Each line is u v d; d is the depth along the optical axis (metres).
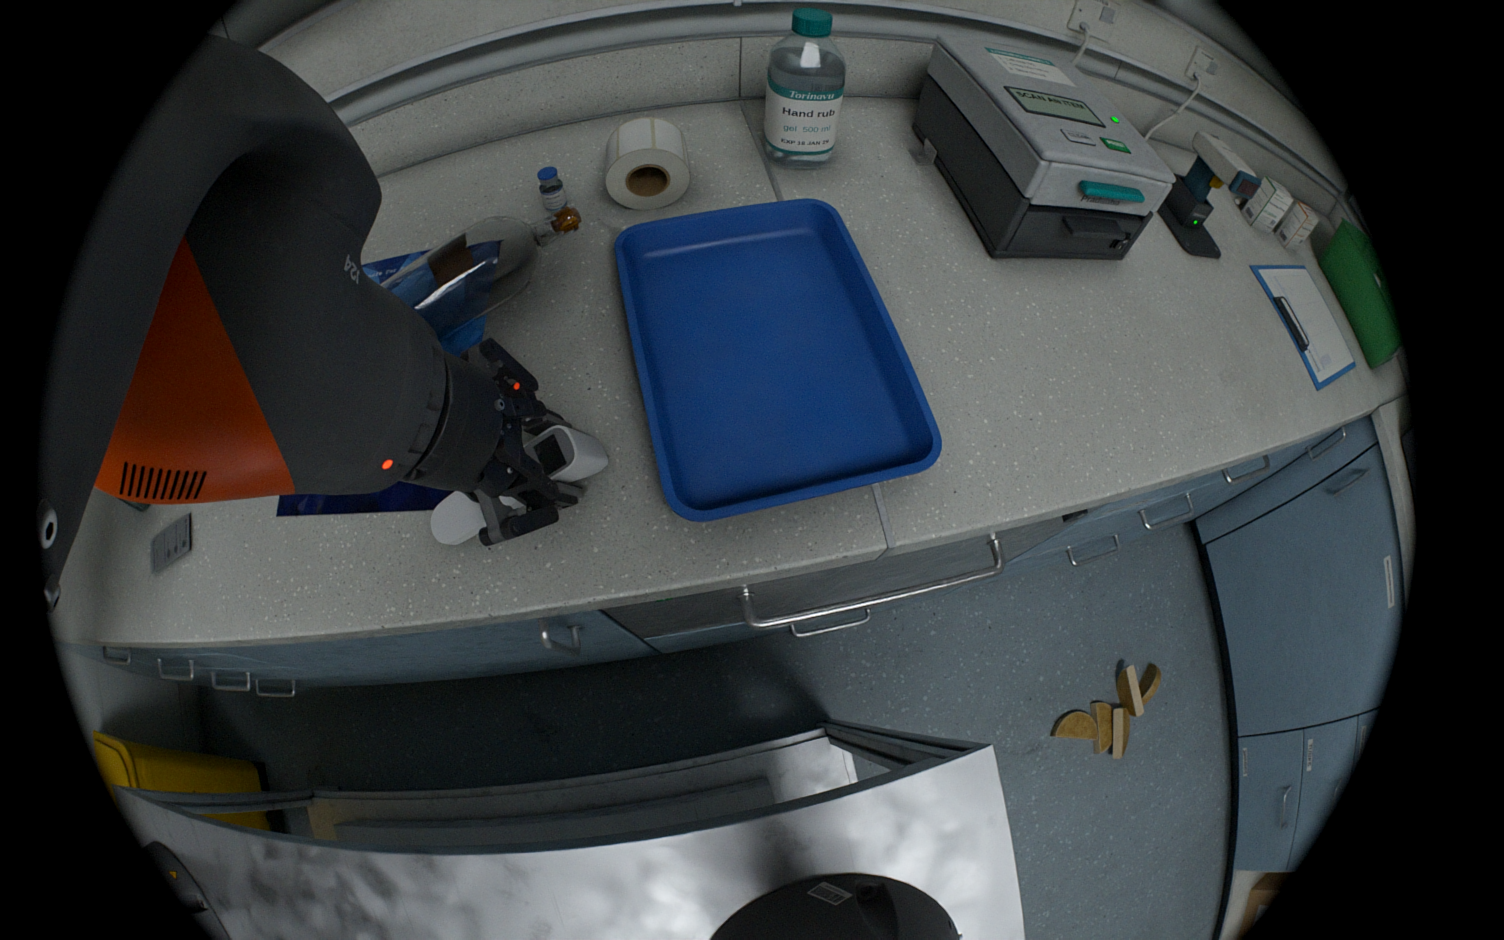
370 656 0.688
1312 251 0.653
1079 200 0.450
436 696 1.219
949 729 1.204
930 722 1.212
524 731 1.200
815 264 0.527
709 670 1.259
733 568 0.429
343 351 0.181
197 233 0.107
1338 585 0.700
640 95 0.605
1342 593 0.682
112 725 0.669
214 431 0.135
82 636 0.363
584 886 0.405
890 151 0.601
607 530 0.439
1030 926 0.995
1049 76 0.455
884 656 1.268
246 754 1.109
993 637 1.279
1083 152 0.399
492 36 0.451
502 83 0.536
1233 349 0.520
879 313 0.470
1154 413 0.482
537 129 0.614
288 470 0.181
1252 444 0.473
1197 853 1.001
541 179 0.512
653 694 1.238
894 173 0.585
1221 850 0.984
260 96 0.073
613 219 0.552
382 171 0.597
